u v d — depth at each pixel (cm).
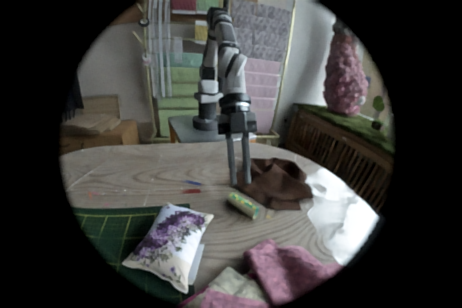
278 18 139.8
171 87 151.8
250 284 16.7
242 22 136.0
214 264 21.5
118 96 154.7
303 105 194.1
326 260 21.9
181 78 150.7
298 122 197.1
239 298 14.4
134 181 36.3
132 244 22.3
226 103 28.8
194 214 25.2
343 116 157.6
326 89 167.8
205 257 22.4
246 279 17.6
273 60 160.6
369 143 103.8
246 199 34.2
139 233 24.3
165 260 18.2
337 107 159.4
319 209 32.4
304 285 15.2
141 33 132.5
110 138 133.3
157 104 169.8
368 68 200.1
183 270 17.8
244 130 27.2
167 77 147.4
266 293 15.2
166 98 157.7
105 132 136.9
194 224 23.2
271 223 28.9
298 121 197.0
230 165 30.4
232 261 22.1
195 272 18.5
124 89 154.0
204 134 75.1
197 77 153.4
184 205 31.0
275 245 24.1
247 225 28.3
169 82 149.0
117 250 20.8
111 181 35.2
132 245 22.2
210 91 73.3
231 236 26.0
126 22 121.1
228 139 30.4
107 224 24.6
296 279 16.5
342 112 162.0
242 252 23.5
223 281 17.7
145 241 19.9
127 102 161.1
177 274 17.3
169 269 17.6
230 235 26.2
